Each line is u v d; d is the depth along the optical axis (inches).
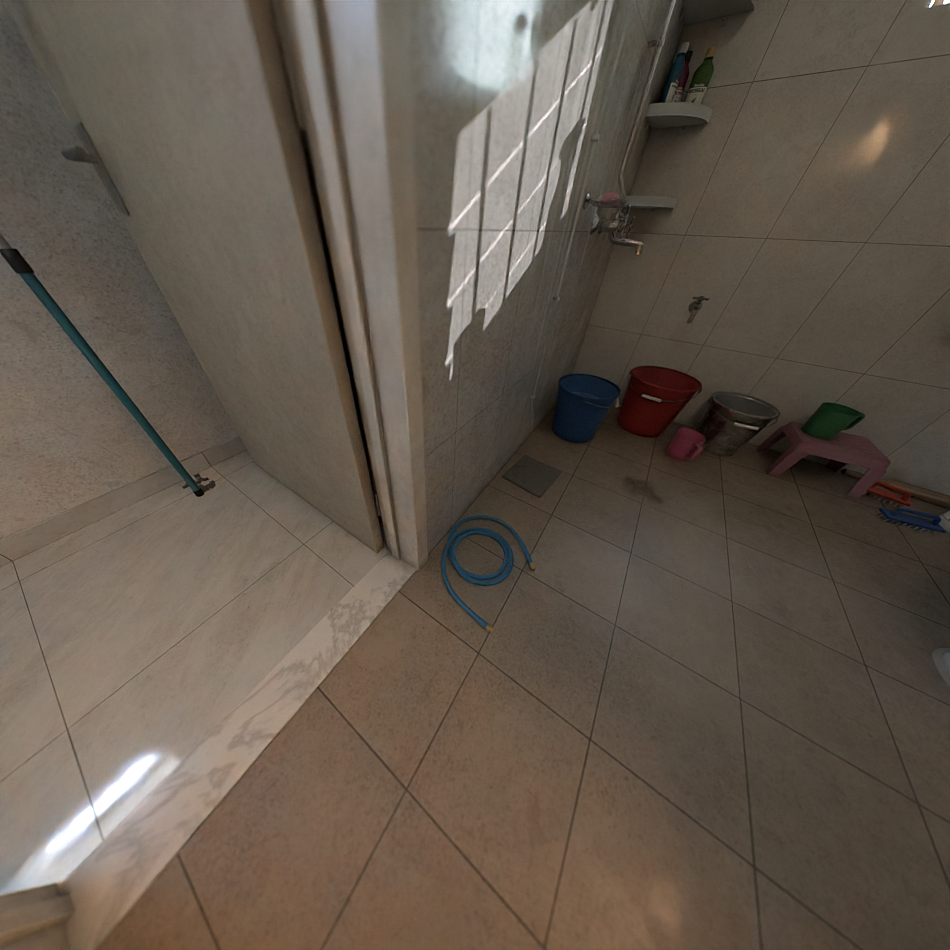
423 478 28.74
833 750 25.86
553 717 27.02
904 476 53.21
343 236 16.62
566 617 33.99
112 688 27.67
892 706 28.44
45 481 37.19
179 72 15.96
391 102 12.61
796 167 43.44
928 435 49.27
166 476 47.29
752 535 44.13
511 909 19.36
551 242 33.51
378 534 37.43
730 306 54.69
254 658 29.90
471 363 28.87
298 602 34.38
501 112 19.00
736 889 20.22
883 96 37.37
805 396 55.16
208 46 14.11
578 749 25.41
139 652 29.99
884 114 37.91
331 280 25.54
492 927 18.84
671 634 32.91
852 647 32.44
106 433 40.05
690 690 28.93
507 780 23.86
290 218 16.84
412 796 23.04
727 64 42.35
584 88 26.40
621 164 40.45
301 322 21.56
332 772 23.91
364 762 24.40
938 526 44.93
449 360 25.35
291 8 12.54
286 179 15.56
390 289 17.22
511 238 26.01
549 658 30.71
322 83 12.97
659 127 48.28
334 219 16.37
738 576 38.76
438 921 18.95
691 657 31.19
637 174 52.82
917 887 20.50
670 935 18.82
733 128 44.77
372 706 27.23
